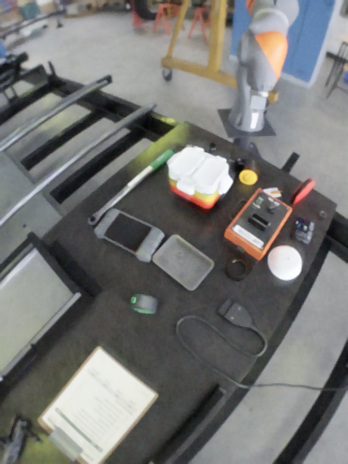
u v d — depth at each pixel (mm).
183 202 857
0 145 1098
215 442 867
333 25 1814
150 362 592
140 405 529
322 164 1758
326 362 1029
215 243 773
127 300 682
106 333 632
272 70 607
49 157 1860
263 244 673
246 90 1145
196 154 745
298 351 1075
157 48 3169
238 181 906
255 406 950
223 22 1573
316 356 1052
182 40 3386
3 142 1105
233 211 771
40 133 2065
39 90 1497
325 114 2172
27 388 534
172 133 1061
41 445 449
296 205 848
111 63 2903
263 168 943
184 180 696
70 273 661
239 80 1115
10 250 831
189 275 717
